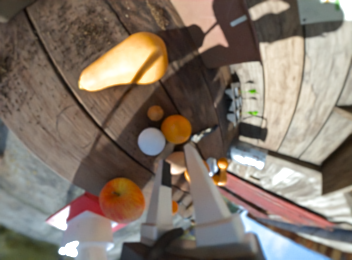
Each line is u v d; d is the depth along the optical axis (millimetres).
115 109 102
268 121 277
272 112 238
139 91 116
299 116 141
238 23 55
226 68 249
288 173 304
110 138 112
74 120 68
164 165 89
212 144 279
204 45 132
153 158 159
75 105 65
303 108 117
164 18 84
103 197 71
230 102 262
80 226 66
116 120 107
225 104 281
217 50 123
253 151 261
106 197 73
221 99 257
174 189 222
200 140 232
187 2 60
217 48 119
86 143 84
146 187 164
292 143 206
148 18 72
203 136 217
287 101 160
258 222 1544
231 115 286
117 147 117
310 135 119
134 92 112
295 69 84
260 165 265
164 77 133
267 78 178
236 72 258
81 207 94
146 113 133
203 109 211
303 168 156
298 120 150
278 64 118
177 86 153
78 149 77
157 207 51
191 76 165
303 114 124
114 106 100
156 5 62
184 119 126
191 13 79
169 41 112
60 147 58
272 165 415
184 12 83
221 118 279
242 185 906
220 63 144
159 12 72
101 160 102
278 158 282
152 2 56
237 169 885
